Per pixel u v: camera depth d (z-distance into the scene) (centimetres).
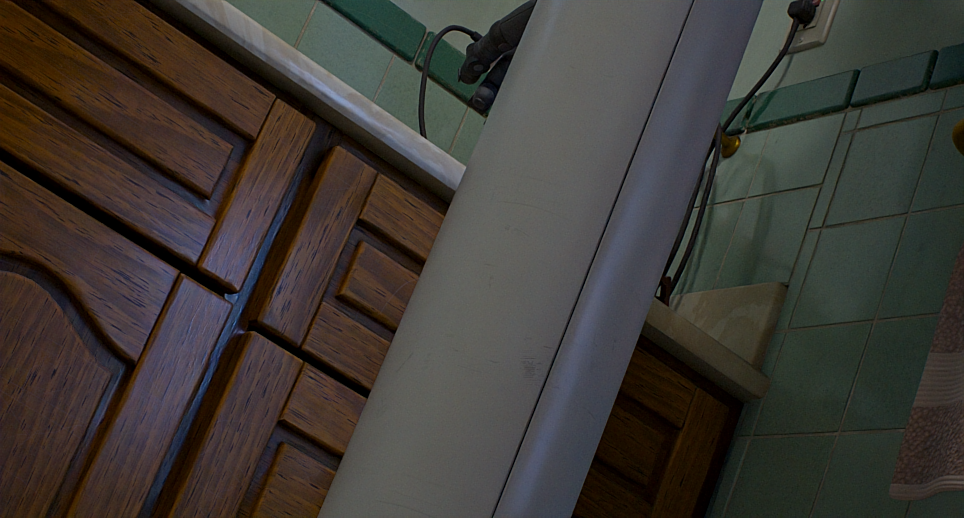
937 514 151.7
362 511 93.7
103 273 142.3
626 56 102.2
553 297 97.1
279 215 153.7
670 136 102.1
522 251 97.9
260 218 150.3
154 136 146.1
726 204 198.2
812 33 202.5
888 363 165.8
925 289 167.0
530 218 98.6
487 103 183.4
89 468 140.2
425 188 161.9
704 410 173.9
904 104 183.2
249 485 147.4
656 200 101.2
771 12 212.2
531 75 103.4
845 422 166.2
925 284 167.3
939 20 187.0
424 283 100.4
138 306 143.6
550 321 96.7
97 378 141.4
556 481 95.8
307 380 151.2
